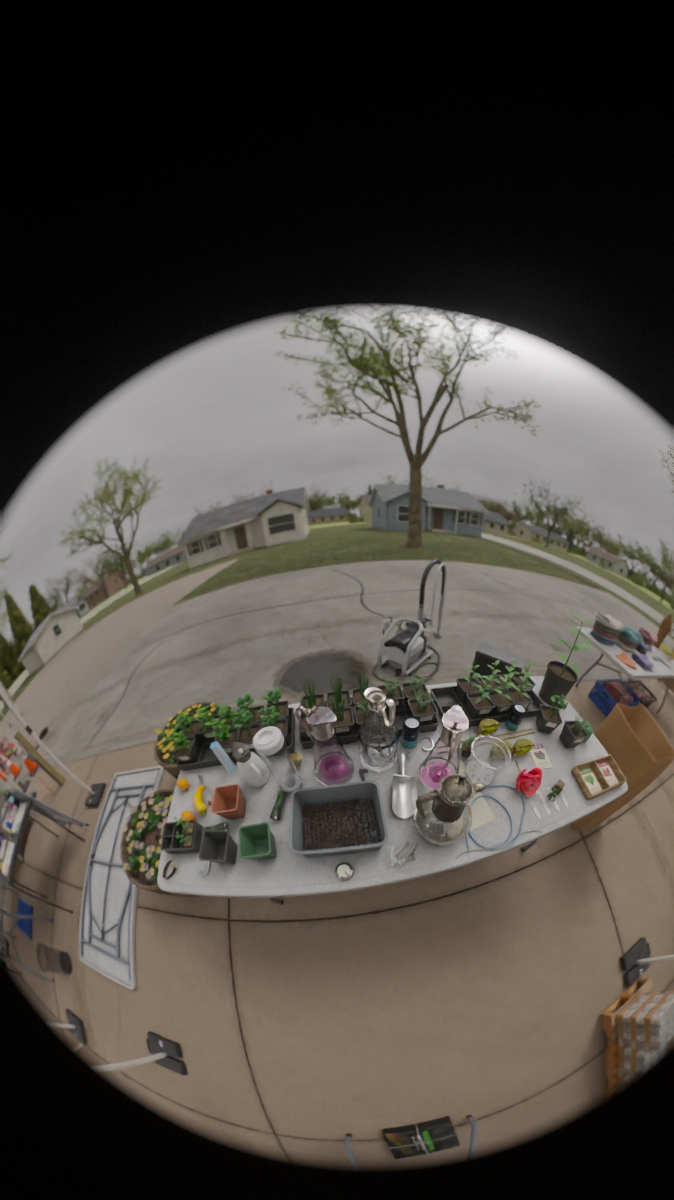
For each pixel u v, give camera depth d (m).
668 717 1.949
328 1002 0.782
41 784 1.511
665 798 1.263
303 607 3.846
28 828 1.036
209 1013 0.627
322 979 0.868
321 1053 0.563
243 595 4.965
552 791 0.727
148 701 2.427
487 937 0.966
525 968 0.803
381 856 0.640
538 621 3.507
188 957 0.841
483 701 0.919
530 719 0.954
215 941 0.944
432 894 1.160
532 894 1.079
